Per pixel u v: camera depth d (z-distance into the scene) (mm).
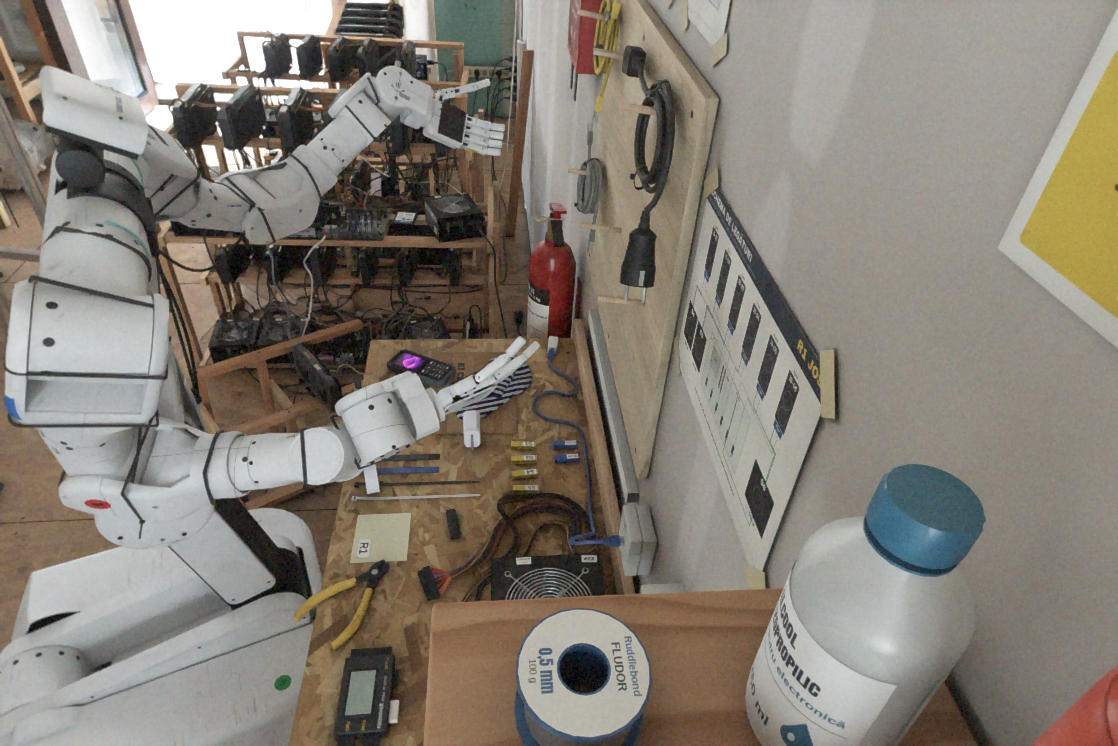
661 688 321
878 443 395
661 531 892
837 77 437
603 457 1195
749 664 332
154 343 794
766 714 291
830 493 451
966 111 323
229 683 1350
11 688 1333
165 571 1527
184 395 1266
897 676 237
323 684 926
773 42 533
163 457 995
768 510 544
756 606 356
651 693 319
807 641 253
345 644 969
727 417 633
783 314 511
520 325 2940
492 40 4470
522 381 1403
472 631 337
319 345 2626
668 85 772
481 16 4382
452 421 1310
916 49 359
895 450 379
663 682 323
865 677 241
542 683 286
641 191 909
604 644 301
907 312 367
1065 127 267
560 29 1976
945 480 231
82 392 824
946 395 337
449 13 4356
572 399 1382
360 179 3157
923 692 246
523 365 1439
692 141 685
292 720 1346
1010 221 297
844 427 432
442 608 345
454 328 2843
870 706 249
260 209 1317
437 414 1017
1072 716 159
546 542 1116
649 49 858
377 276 2672
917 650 231
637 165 802
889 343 383
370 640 975
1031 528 288
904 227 369
